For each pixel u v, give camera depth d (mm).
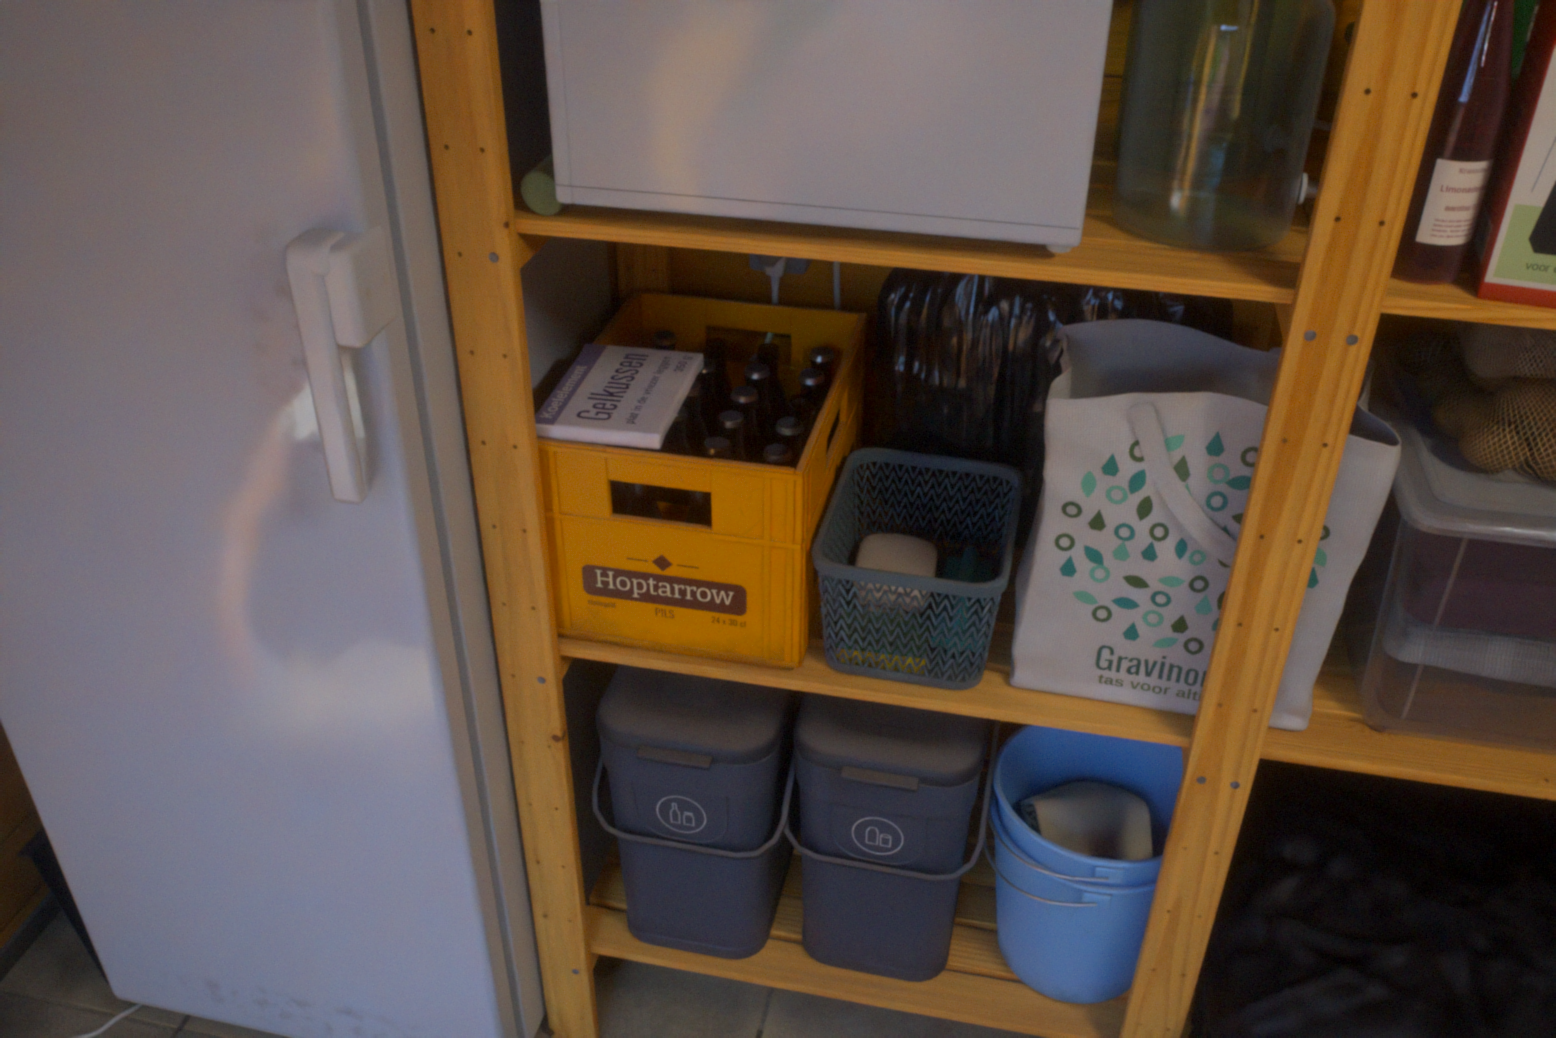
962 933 1800
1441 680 1360
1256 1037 1463
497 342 1279
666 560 1411
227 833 1585
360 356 1176
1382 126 1007
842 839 1611
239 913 1668
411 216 1185
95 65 1079
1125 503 1289
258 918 1665
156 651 1441
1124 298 1450
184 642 1423
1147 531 1292
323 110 1057
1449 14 956
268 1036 1868
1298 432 1153
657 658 1482
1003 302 1477
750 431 1571
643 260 1731
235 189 1113
